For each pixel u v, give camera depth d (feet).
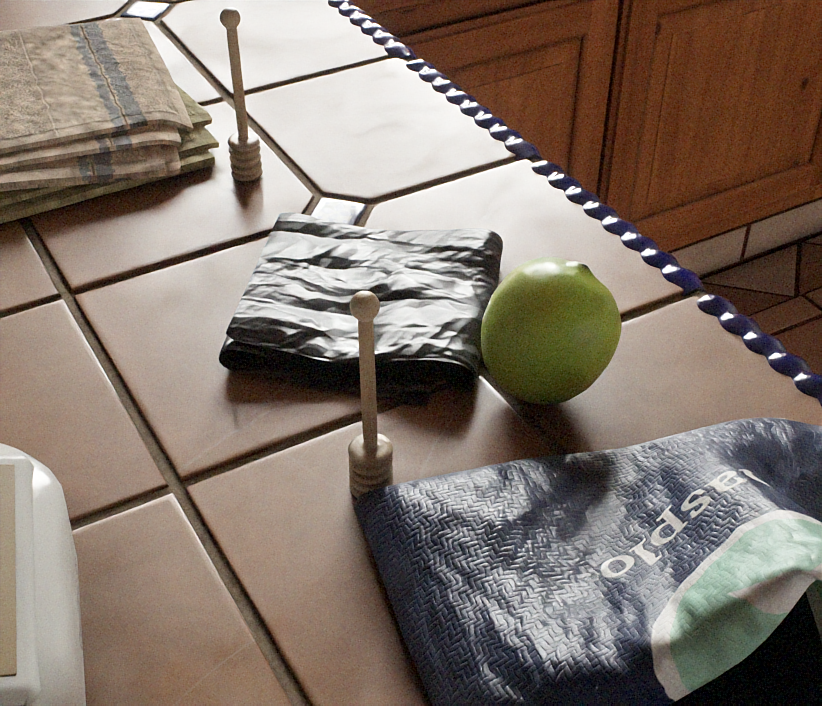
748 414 1.951
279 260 2.185
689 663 1.333
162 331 2.118
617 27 5.747
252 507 1.798
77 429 1.929
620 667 1.359
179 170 2.471
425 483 1.724
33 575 1.435
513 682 1.421
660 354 2.067
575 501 1.693
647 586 1.469
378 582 1.688
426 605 1.574
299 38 3.006
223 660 1.593
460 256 2.186
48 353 2.074
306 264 2.184
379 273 2.161
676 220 6.723
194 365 2.048
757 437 1.741
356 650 1.601
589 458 1.796
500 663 1.446
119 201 2.439
